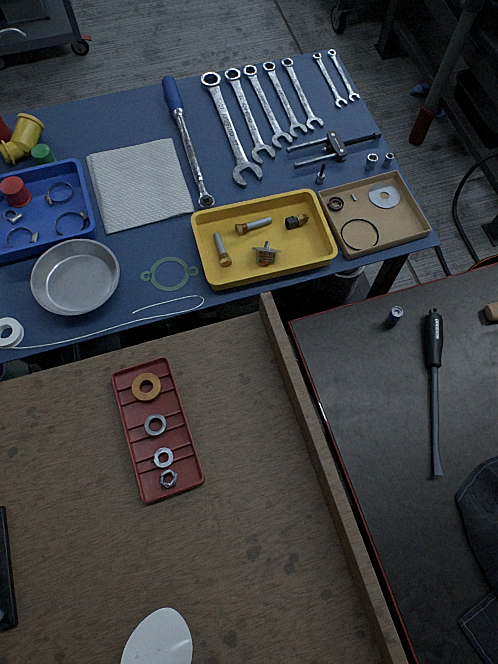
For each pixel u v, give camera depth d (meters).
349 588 0.658
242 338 0.799
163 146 1.013
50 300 0.856
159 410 0.745
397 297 0.947
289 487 0.708
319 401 0.863
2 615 0.623
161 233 0.936
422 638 0.723
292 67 1.111
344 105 1.076
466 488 0.803
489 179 1.890
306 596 0.653
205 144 1.026
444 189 2.059
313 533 0.684
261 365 0.781
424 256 1.926
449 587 0.750
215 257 0.913
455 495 0.803
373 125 1.054
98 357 0.782
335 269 0.911
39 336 0.849
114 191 0.968
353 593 0.655
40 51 2.347
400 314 0.880
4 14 2.189
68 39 2.213
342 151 0.997
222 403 0.755
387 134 2.175
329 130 1.047
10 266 0.902
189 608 0.645
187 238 0.933
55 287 0.868
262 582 0.659
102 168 0.991
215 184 0.985
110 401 0.754
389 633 0.586
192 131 1.039
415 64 2.145
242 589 0.655
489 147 2.146
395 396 0.868
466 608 0.739
